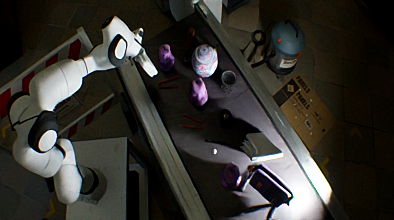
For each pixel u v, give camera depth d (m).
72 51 1.298
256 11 2.538
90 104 2.199
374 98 2.098
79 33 1.242
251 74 1.228
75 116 2.159
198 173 1.071
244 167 1.072
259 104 1.183
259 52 2.334
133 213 1.585
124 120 2.124
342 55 2.296
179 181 1.044
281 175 1.049
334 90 2.149
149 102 1.193
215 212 1.005
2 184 1.928
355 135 1.972
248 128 1.139
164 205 1.842
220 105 1.190
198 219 0.981
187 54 1.294
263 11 2.536
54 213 1.827
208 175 1.066
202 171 1.074
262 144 0.976
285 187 0.798
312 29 2.430
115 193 1.230
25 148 0.671
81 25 2.589
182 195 1.022
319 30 2.423
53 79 0.669
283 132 1.106
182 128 1.154
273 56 2.003
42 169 0.746
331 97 2.123
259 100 1.187
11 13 2.604
